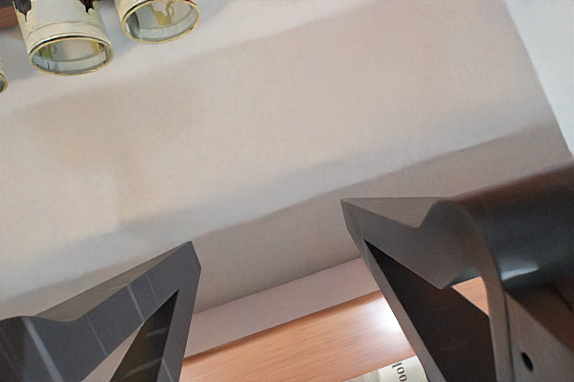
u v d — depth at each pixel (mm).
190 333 378
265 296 433
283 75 491
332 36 496
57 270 467
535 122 502
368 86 495
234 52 490
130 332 78
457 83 500
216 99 486
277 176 484
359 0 500
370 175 489
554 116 503
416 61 499
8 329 52
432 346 75
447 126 497
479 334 75
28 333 55
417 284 87
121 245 472
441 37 502
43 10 370
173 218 476
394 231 74
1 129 473
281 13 495
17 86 476
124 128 479
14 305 463
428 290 85
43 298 465
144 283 88
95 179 474
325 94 492
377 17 500
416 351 82
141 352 91
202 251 475
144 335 94
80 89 479
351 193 487
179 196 478
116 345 73
